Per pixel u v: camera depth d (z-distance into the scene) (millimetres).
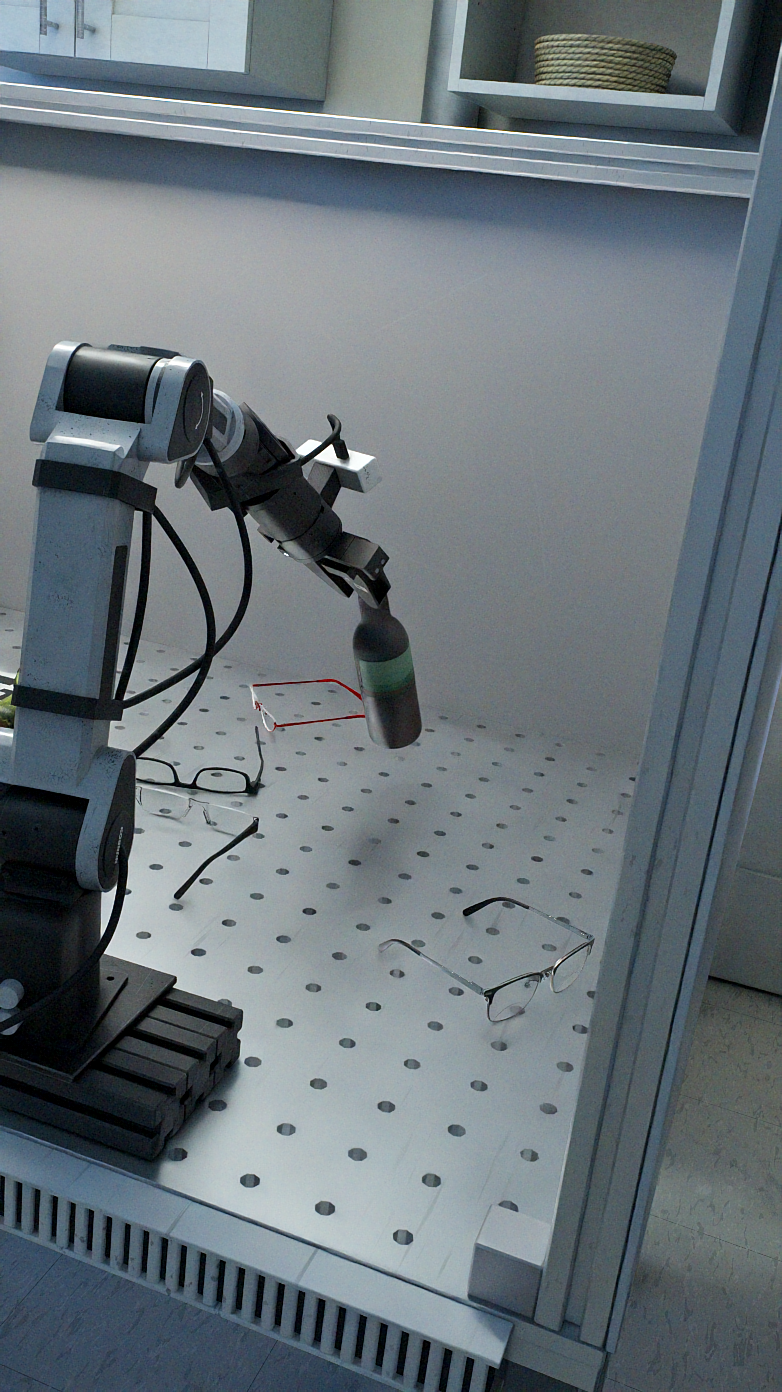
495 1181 805
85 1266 1626
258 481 1052
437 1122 852
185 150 1523
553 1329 700
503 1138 844
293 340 1542
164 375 789
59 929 787
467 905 1137
